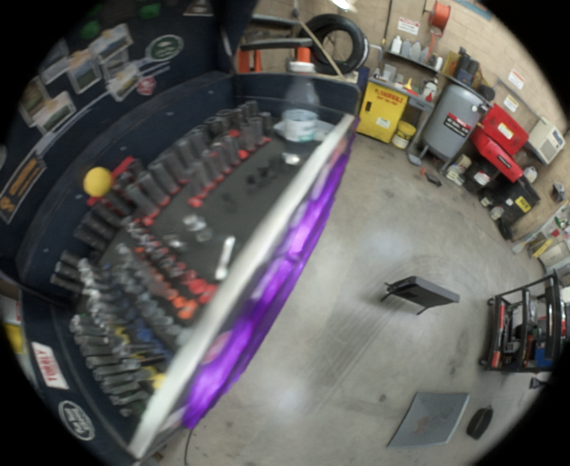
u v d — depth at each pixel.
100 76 0.106
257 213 0.290
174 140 0.366
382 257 1.252
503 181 1.247
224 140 0.287
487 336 0.748
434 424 0.446
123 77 0.158
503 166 0.985
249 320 0.263
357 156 1.891
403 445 0.408
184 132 0.381
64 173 0.148
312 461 0.450
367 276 1.180
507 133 0.811
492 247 1.242
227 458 0.435
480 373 0.569
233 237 0.262
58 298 0.136
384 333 0.961
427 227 1.392
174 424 0.112
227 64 0.358
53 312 0.101
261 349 0.940
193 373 0.130
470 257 1.203
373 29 1.014
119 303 0.177
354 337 0.967
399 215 1.457
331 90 0.341
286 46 0.472
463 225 1.409
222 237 0.267
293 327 1.017
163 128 0.315
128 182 0.259
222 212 0.292
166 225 0.280
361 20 0.960
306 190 0.246
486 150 1.071
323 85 0.338
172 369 0.115
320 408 0.716
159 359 0.143
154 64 0.201
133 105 0.240
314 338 0.977
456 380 0.629
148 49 0.152
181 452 0.383
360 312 1.052
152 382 0.141
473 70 0.581
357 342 0.947
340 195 1.562
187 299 0.210
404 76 1.398
